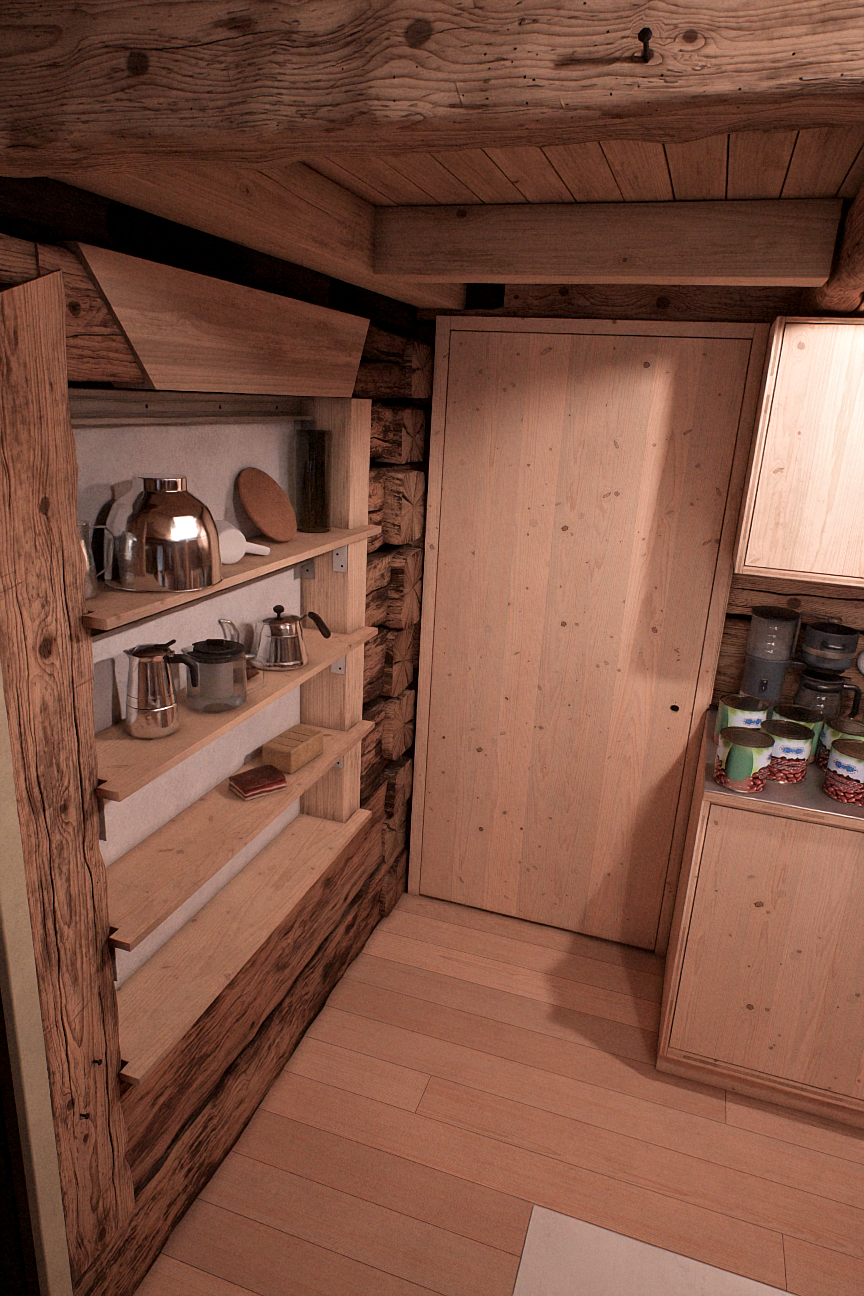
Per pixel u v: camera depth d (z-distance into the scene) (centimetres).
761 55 60.2
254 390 159.3
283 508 193.2
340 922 251.4
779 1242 185.3
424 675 280.3
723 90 61.9
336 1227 183.3
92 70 76.6
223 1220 183.5
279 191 142.3
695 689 251.8
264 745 203.9
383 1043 235.9
